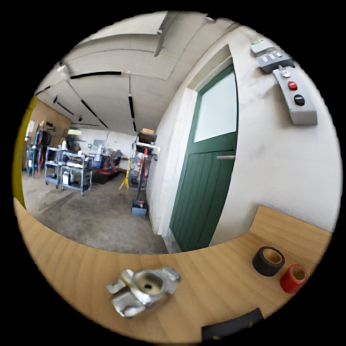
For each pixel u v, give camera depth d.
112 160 3.629
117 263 0.065
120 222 1.212
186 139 1.093
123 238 0.932
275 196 0.151
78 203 1.156
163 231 1.175
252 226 0.166
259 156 0.204
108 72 0.866
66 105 1.443
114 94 1.710
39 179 0.833
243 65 0.189
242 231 0.211
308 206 0.067
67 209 0.860
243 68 0.197
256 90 0.181
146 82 1.386
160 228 1.203
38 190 0.591
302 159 0.090
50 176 1.084
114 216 1.298
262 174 0.193
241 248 0.119
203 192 0.702
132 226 1.222
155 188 1.496
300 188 0.094
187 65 0.895
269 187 0.170
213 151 0.651
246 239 0.145
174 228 1.043
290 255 0.057
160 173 1.328
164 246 1.005
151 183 2.032
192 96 1.025
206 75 0.719
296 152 0.105
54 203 0.745
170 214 1.170
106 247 0.696
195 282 0.063
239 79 0.239
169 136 1.241
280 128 0.138
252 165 0.224
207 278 0.068
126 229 1.113
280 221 0.109
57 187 1.110
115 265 0.061
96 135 5.034
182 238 0.838
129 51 0.533
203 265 0.088
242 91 0.240
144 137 3.306
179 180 1.120
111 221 1.152
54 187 1.086
